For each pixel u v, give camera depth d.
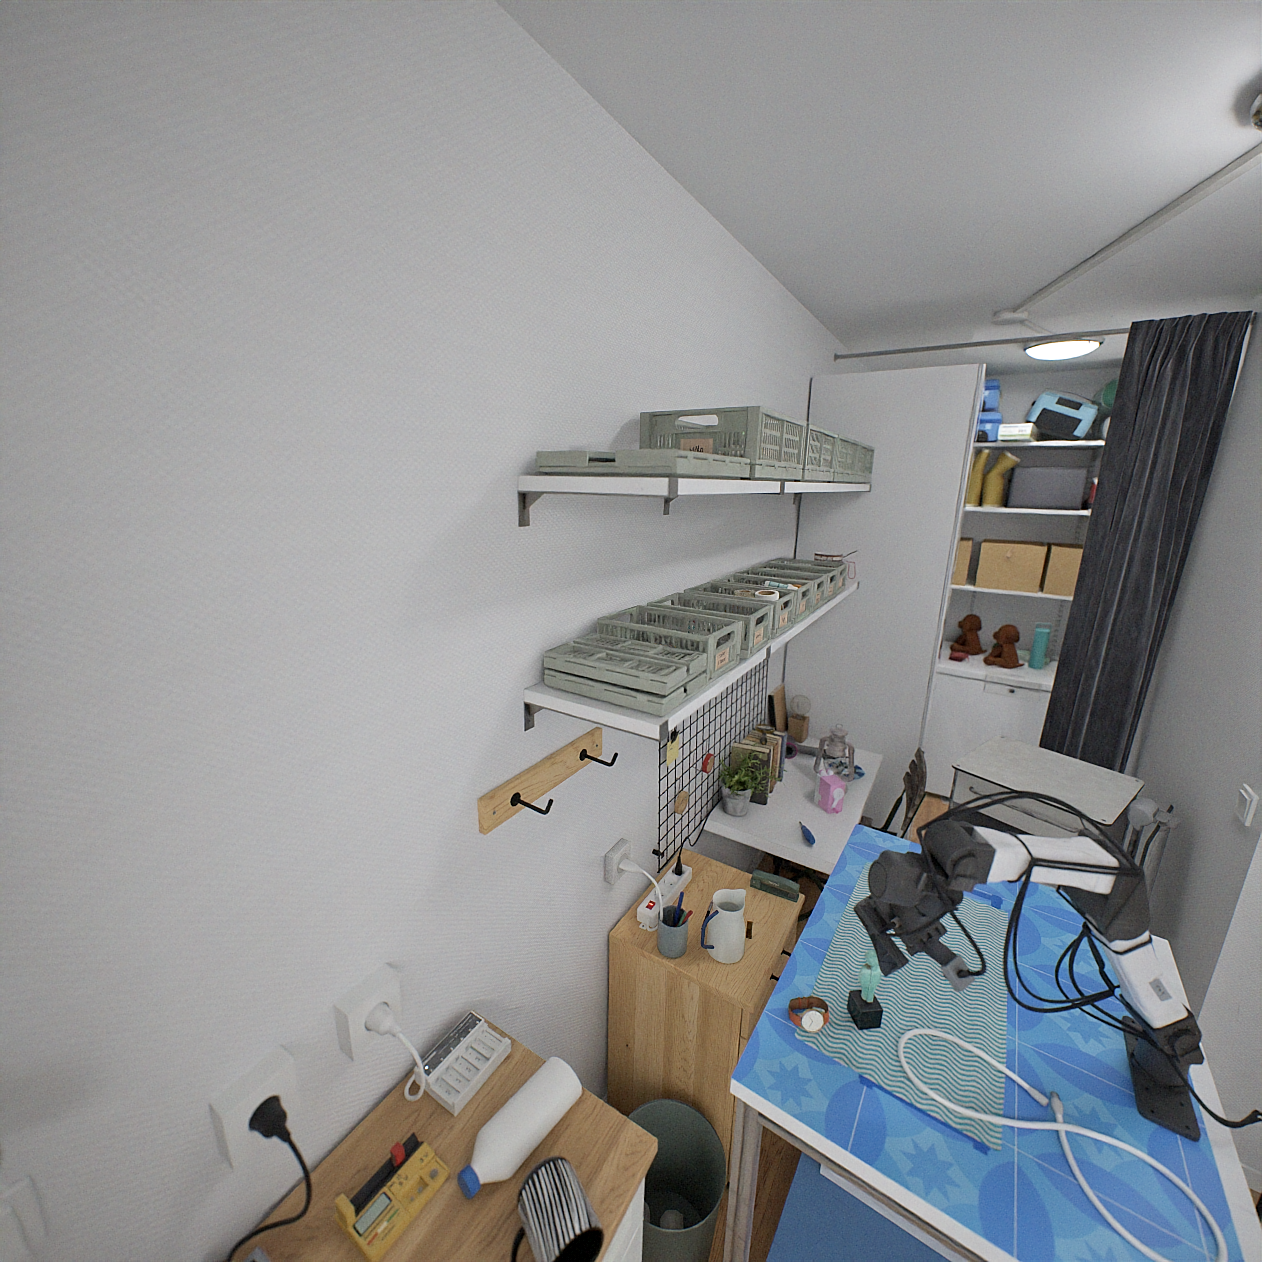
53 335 0.486
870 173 1.236
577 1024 1.470
